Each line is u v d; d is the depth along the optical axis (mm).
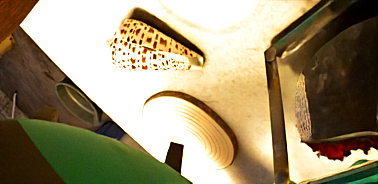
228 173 309
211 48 205
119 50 199
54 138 50
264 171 277
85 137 54
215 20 188
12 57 2544
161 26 211
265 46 184
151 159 58
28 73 2585
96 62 279
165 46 199
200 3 184
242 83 214
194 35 204
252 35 183
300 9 157
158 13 204
